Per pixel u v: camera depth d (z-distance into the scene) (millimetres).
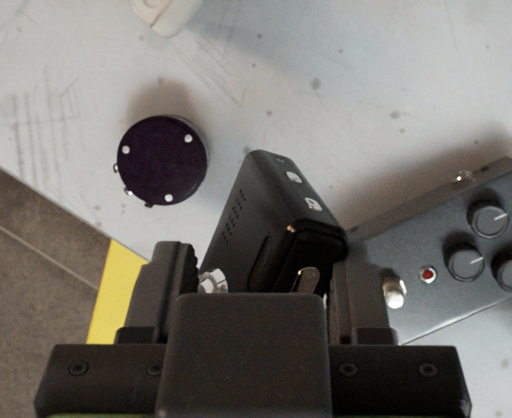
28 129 449
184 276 217
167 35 375
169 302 205
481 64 426
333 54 430
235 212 258
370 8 423
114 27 434
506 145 435
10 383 1323
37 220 1257
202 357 145
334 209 449
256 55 432
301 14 426
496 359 462
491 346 461
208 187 450
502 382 465
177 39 433
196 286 241
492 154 436
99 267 1268
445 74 428
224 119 441
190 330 152
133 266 560
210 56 434
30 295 1286
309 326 152
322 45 429
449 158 438
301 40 429
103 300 567
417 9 422
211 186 450
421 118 434
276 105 438
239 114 440
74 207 458
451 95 431
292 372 141
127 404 165
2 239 1268
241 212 251
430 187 442
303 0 424
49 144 451
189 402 136
